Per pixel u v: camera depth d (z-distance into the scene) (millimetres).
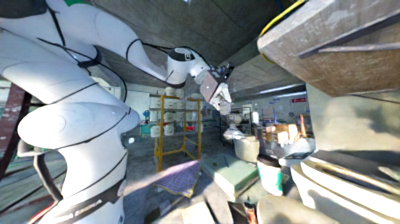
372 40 175
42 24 265
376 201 238
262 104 7455
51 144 185
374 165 506
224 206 336
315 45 168
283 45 161
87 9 284
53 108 188
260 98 7603
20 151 196
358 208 236
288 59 200
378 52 208
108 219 262
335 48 161
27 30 262
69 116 187
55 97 252
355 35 154
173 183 419
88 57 331
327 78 315
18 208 1165
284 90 6381
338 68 255
